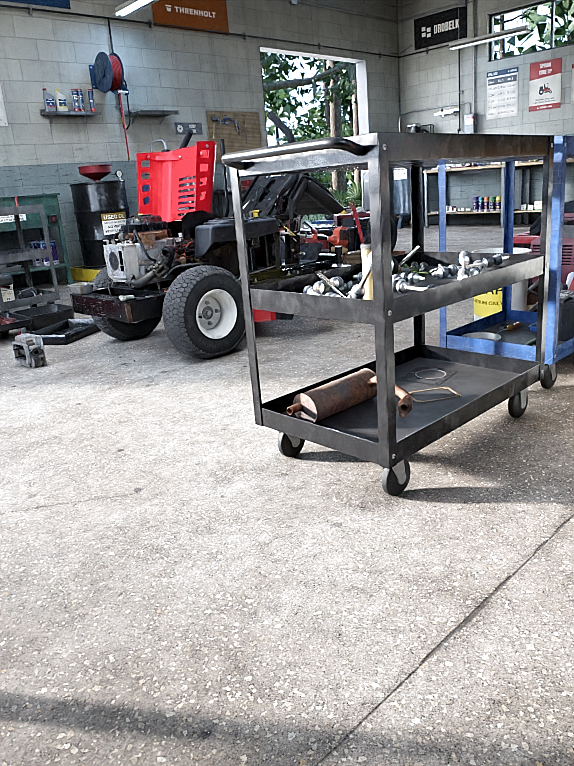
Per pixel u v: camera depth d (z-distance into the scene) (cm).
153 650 105.8
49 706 95.1
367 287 146.4
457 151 137.7
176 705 93.7
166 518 149.9
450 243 712.8
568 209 377.3
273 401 176.1
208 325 293.3
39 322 391.8
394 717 88.5
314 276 179.1
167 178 331.1
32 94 604.7
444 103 943.9
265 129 817.4
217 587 121.8
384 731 86.3
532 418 192.0
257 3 772.7
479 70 889.2
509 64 855.4
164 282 304.3
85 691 97.7
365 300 131.8
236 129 782.1
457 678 94.5
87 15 622.7
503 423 190.1
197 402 232.6
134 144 690.9
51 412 234.6
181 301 273.1
